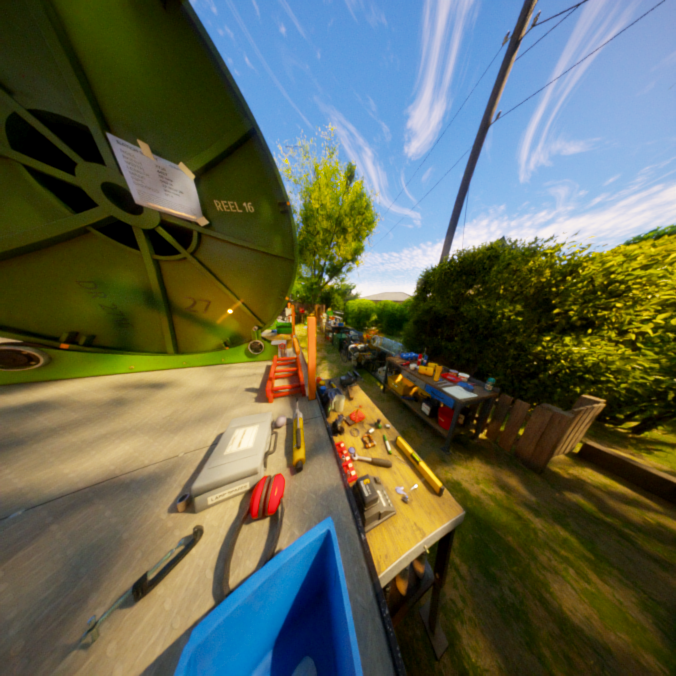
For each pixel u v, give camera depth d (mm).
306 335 7711
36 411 1058
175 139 1276
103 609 457
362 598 435
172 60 1229
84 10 1143
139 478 676
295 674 360
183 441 807
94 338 1400
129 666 405
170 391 1197
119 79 1190
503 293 3251
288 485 625
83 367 1359
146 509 591
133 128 1226
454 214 5274
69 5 1133
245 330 1732
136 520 571
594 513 1616
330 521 412
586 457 2102
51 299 1301
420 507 739
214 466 584
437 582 898
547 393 2499
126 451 782
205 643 315
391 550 622
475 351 3216
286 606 388
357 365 4037
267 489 562
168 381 1328
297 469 647
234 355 1673
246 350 1702
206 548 501
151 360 1458
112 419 964
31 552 557
